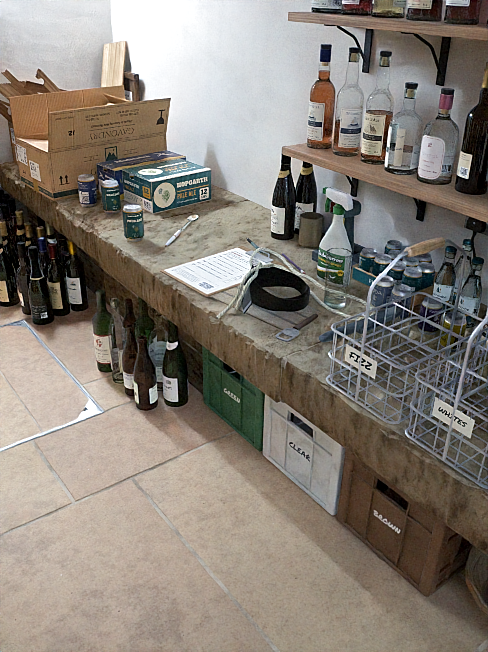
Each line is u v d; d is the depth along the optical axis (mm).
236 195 2528
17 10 2708
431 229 1801
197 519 1614
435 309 1522
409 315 1657
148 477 1746
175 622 1350
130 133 2526
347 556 1517
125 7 2829
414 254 1199
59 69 2920
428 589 1384
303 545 1545
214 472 1769
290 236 2106
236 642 1311
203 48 2440
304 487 1686
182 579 1450
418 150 1628
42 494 1679
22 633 1316
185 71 2586
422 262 1734
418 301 1706
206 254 1991
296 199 2103
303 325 1577
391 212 1905
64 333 2435
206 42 2412
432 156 1546
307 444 1627
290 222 2080
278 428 1720
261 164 2355
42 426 1931
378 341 1517
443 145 1525
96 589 1419
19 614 1356
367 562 1501
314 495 1660
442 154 1536
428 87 1671
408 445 1207
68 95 2635
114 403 2044
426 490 1197
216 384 1941
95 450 1840
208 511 1639
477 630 1340
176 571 1469
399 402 1316
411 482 1222
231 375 1849
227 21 2275
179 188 2350
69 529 1574
